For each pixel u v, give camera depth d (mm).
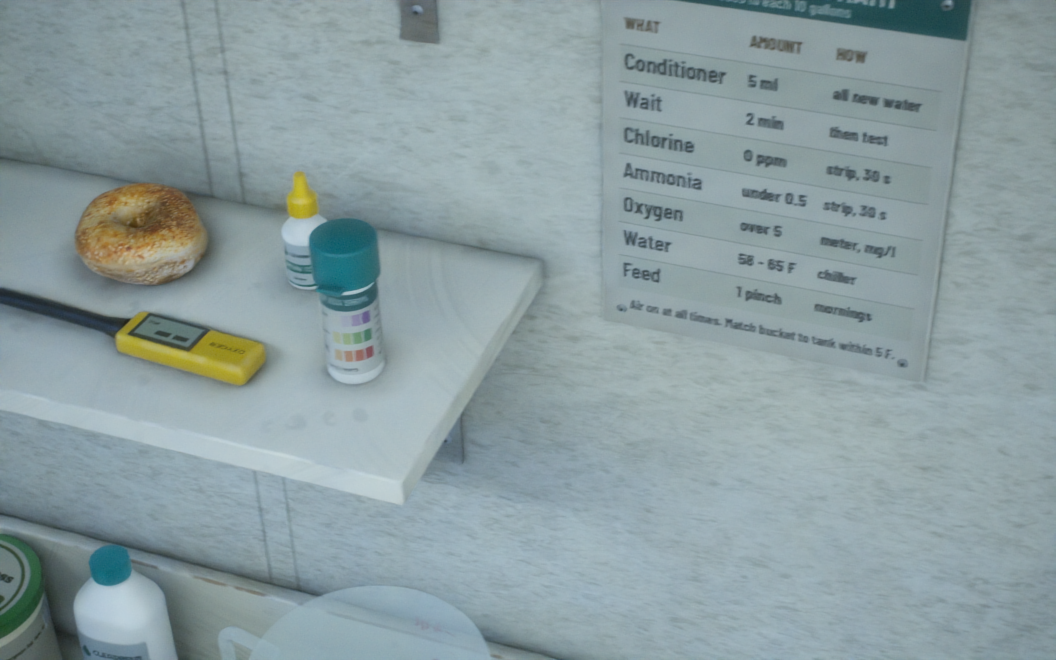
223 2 1188
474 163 1190
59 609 1622
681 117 1107
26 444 1534
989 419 1159
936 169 1064
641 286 1193
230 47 1208
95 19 1236
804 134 1083
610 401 1267
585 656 1432
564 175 1169
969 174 1063
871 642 1311
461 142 1184
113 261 1185
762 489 1263
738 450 1251
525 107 1150
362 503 1423
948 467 1193
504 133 1167
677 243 1163
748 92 1080
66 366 1135
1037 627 1245
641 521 1324
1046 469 1166
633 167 1141
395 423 1080
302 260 1178
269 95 1219
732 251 1151
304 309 1176
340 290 1061
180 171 1289
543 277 1220
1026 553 1211
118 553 1454
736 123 1095
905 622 1287
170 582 1539
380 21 1152
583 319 1233
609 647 1416
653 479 1295
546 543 1374
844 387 1186
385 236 1242
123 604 1453
